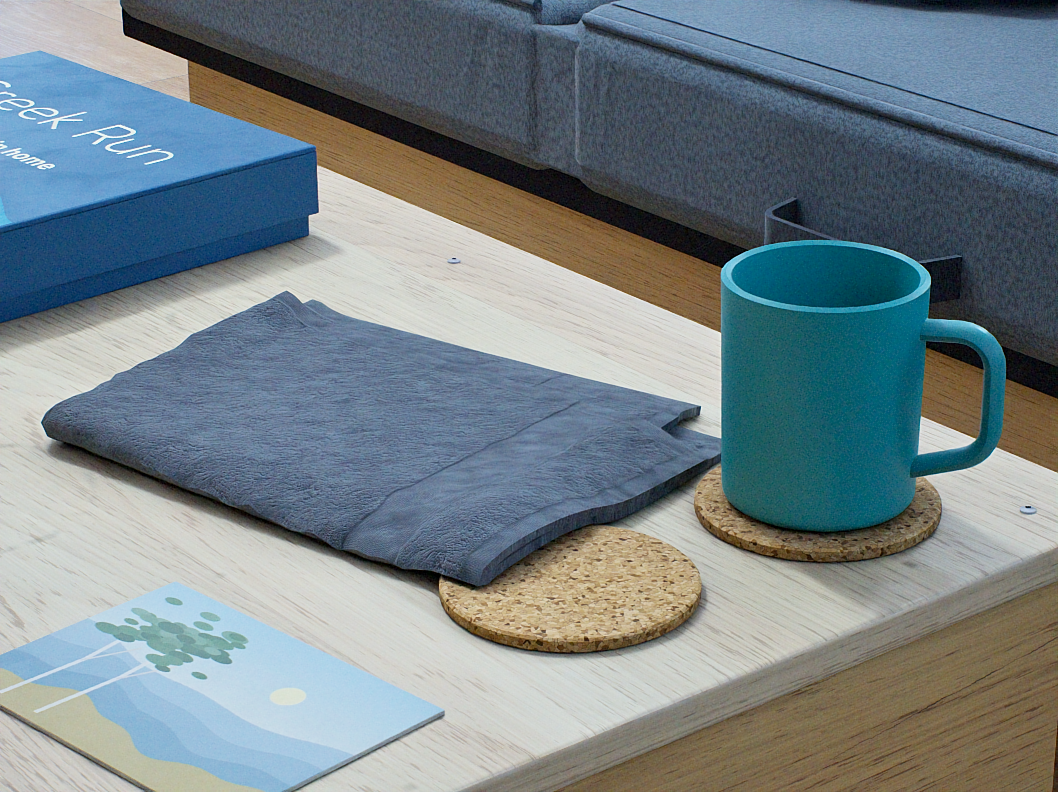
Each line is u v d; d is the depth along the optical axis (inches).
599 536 41.41
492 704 37.01
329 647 38.61
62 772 35.41
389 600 39.97
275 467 42.94
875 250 42.33
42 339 50.08
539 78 71.97
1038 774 44.50
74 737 36.11
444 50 74.94
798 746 40.36
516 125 73.12
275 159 54.06
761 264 42.41
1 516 42.85
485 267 53.53
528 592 39.65
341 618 39.45
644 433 44.21
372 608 39.74
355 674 37.68
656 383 47.79
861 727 41.17
